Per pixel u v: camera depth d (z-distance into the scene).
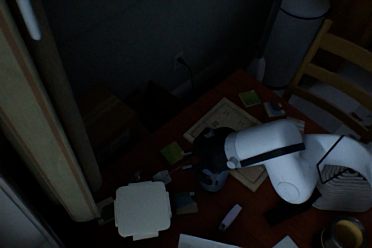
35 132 0.475
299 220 1.003
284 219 0.983
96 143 1.236
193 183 1.040
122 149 1.400
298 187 0.598
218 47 2.131
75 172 0.598
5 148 1.342
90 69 1.403
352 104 2.264
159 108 1.860
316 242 0.937
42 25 0.427
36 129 0.471
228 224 0.948
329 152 0.617
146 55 1.623
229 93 1.257
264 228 0.980
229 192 1.033
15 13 0.387
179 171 1.059
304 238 0.974
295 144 0.598
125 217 0.773
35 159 0.532
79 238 1.646
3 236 0.597
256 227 0.980
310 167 0.613
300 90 1.466
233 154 0.660
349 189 0.972
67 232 1.657
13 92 0.405
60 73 0.499
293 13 1.807
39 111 0.448
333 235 0.851
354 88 1.327
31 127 0.464
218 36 2.039
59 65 0.492
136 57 1.576
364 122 2.186
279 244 0.951
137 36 1.487
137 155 1.080
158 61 1.731
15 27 0.349
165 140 1.119
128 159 1.069
